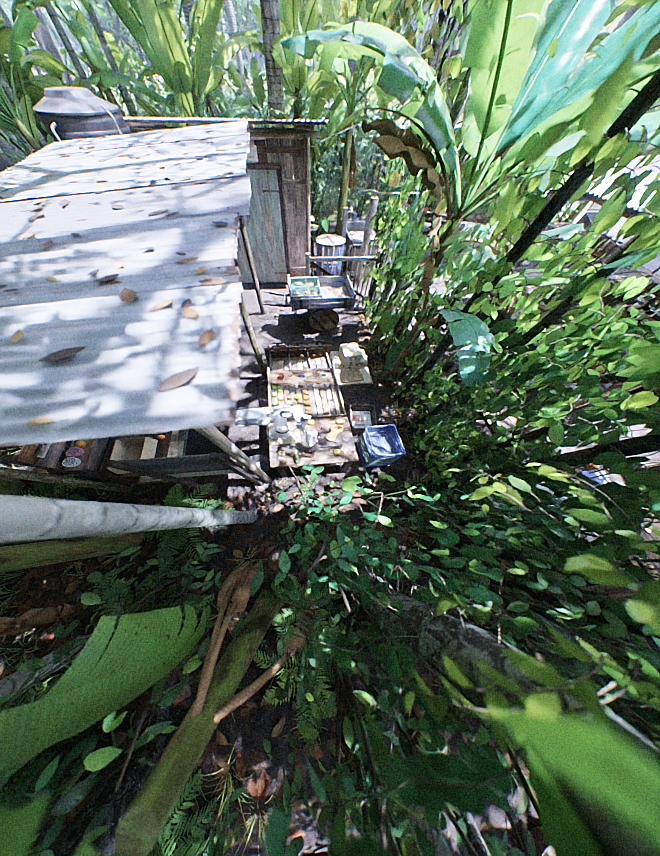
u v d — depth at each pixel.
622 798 0.100
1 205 1.566
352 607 2.050
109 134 2.670
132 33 3.892
